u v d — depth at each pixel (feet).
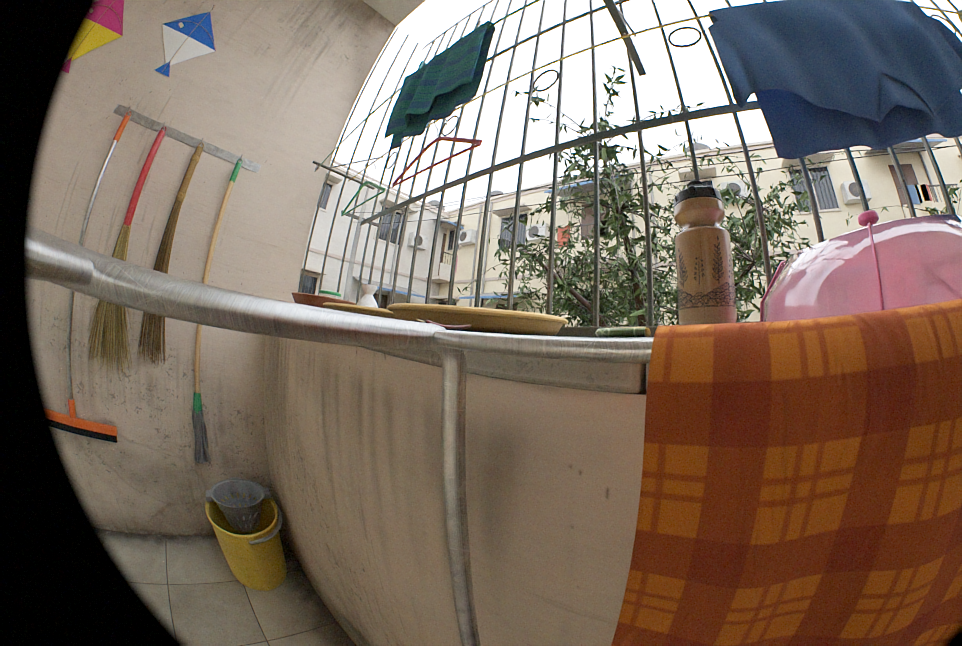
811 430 0.205
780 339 0.260
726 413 0.252
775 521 0.192
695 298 1.071
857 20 0.876
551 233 2.250
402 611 0.711
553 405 0.643
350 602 0.940
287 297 3.009
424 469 0.796
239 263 2.425
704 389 0.271
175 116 1.399
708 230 1.099
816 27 1.010
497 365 0.682
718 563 0.200
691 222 1.175
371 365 1.054
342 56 3.570
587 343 0.384
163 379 1.282
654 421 0.284
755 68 1.137
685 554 0.224
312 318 0.335
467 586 0.441
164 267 1.430
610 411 0.579
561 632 0.445
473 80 1.553
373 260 3.638
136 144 0.963
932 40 0.551
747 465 0.228
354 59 3.788
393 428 0.911
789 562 0.167
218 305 0.214
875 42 0.820
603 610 0.433
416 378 0.892
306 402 1.453
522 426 0.667
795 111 1.195
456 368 0.573
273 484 2.080
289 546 1.756
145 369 1.083
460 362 0.581
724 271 1.059
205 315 0.198
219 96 1.917
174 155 1.503
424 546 0.730
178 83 1.302
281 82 2.725
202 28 1.317
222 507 1.177
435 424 0.809
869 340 0.204
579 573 0.494
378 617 0.782
